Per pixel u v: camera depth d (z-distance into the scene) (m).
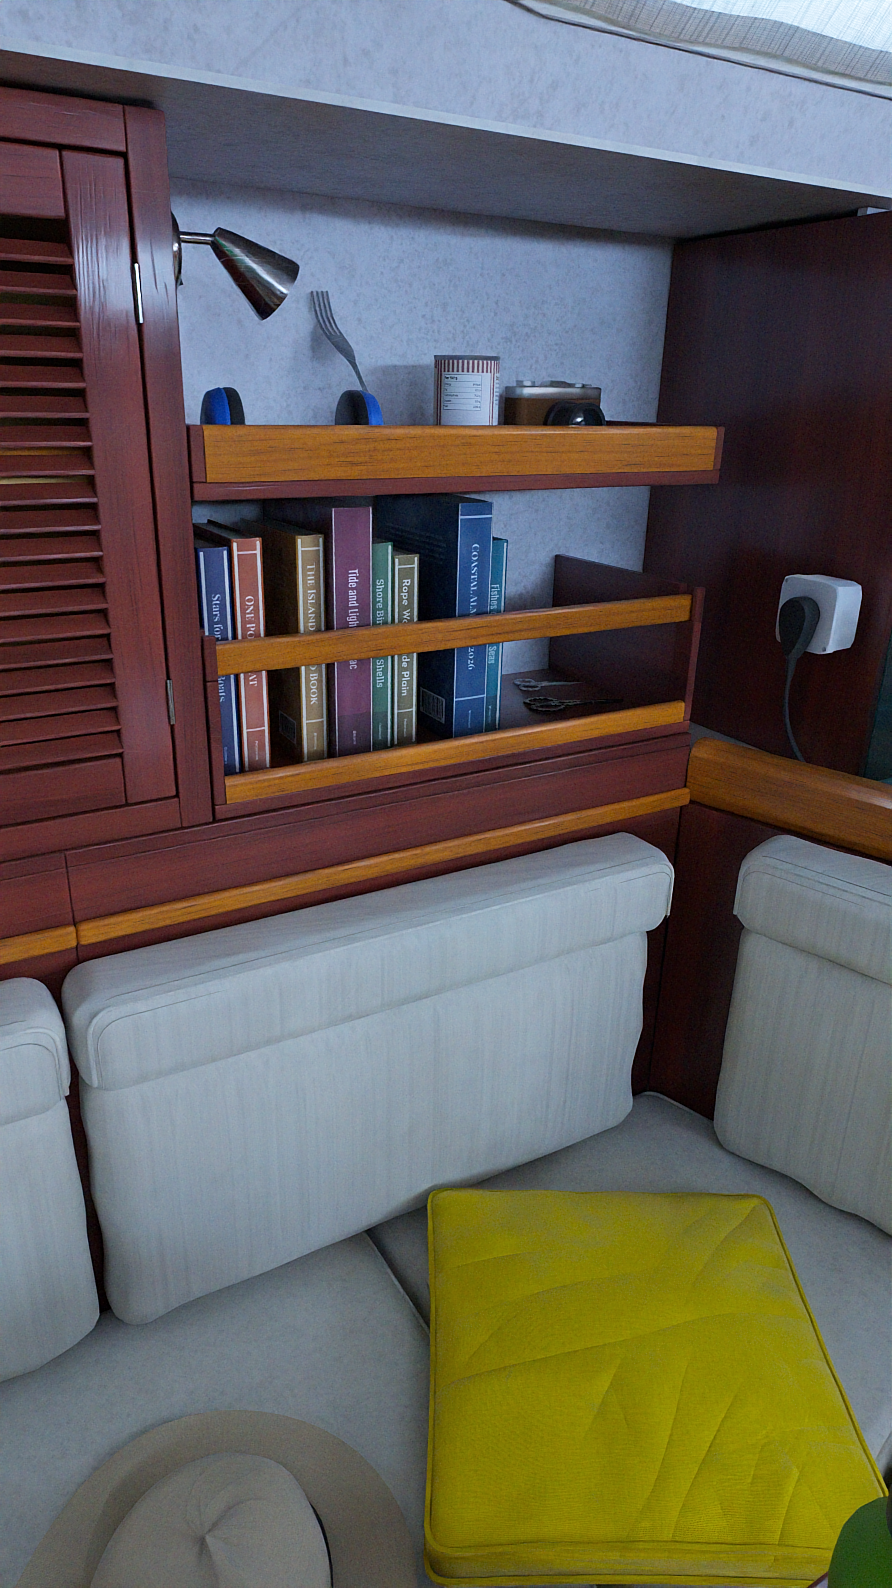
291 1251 1.048
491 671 1.127
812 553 1.195
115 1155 0.911
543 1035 1.127
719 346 1.263
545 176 0.951
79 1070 0.870
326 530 0.970
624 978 1.174
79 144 0.710
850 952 1.035
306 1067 0.975
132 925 0.916
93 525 0.799
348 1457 0.890
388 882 1.066
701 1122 1.321
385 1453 0.899
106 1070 0.857
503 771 1.089
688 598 1.161
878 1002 1.045
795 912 1.068
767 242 1.175
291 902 1.013
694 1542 0.780
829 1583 0.405
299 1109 0.984
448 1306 0.962
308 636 0.938
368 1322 1.024
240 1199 0.986
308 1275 1.077
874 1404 0.954
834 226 1.097
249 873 0.973
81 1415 0.923
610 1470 0.807
